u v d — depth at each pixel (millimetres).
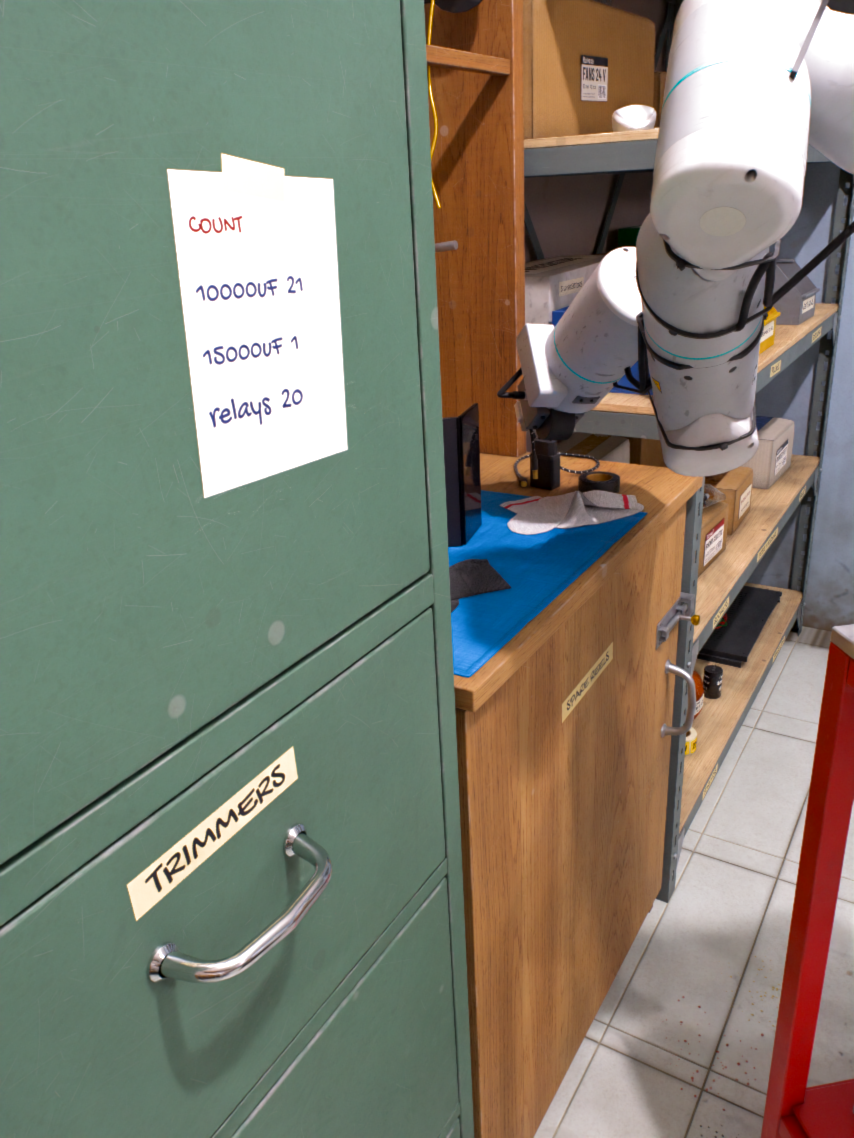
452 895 819
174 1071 526
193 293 440
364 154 536
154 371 429
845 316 2303
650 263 714
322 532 562
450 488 1061
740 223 609
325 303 527
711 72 594
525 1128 1155
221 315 459
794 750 2087
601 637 1090
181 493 456
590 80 1496
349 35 507
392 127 555
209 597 486
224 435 475
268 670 539
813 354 2374
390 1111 783
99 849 449
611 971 1397
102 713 436
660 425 959
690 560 1402
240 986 567
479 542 1100
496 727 867
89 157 380
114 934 467
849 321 2302
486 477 1350
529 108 1356
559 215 1900
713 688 2062
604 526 1131
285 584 539
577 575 995
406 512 643
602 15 1495
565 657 996
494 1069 1020
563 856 1104
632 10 2047
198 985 532
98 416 406
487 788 872
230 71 438
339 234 528
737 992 1480
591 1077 1353
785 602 2518
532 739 952
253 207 465
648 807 1425
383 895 707
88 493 408
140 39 392
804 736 2137
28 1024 429
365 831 667
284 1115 637
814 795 914
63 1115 457
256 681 531
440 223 1363
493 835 905
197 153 429
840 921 1608
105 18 376
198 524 470
